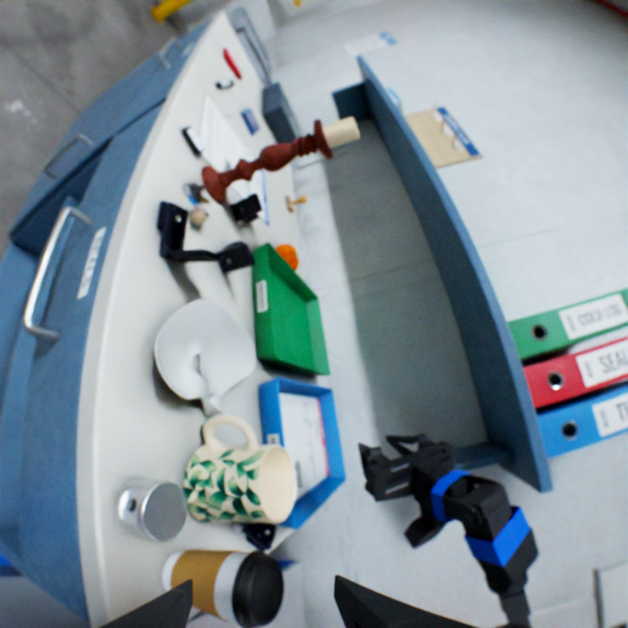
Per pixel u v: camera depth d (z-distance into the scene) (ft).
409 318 2.710
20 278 2.051
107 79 3.731
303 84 5.093
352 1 6.366
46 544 0.532
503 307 2.440
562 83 3.113
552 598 1.393
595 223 2.350
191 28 6.398
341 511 2.257
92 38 3.294
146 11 4.836
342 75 4.791
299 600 1.470
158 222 1.013
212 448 0.891
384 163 3.524
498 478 1.956
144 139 1.192
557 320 1.436
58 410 0.689
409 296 2.787
